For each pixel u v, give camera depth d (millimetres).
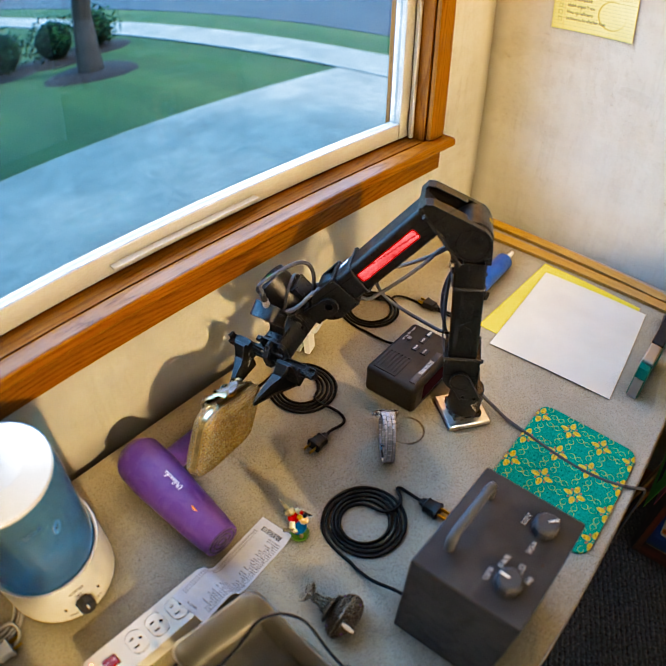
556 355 1148
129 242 872
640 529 1523
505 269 1363
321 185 1129
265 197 1073
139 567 773
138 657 633
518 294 1321
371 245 836
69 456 894
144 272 880
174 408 1062
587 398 1054
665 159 1234
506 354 1154
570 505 858
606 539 809
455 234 758
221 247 938
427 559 585
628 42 1145
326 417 1018
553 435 977
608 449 947
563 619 709
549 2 1226
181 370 1033
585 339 1190
